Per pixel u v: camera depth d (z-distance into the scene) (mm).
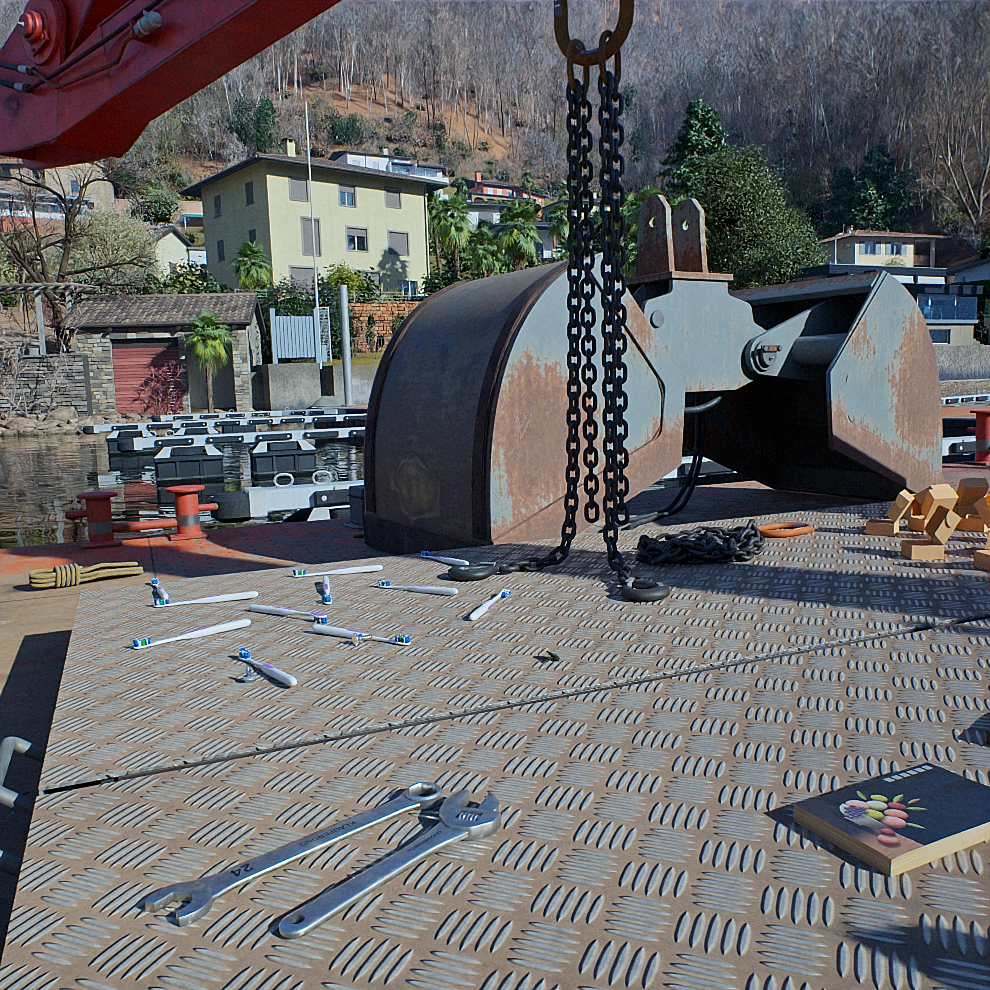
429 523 2543
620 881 707
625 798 845
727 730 999
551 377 2323
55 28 2572
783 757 924
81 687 1218
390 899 692
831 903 668
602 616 1493
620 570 1757
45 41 2588
